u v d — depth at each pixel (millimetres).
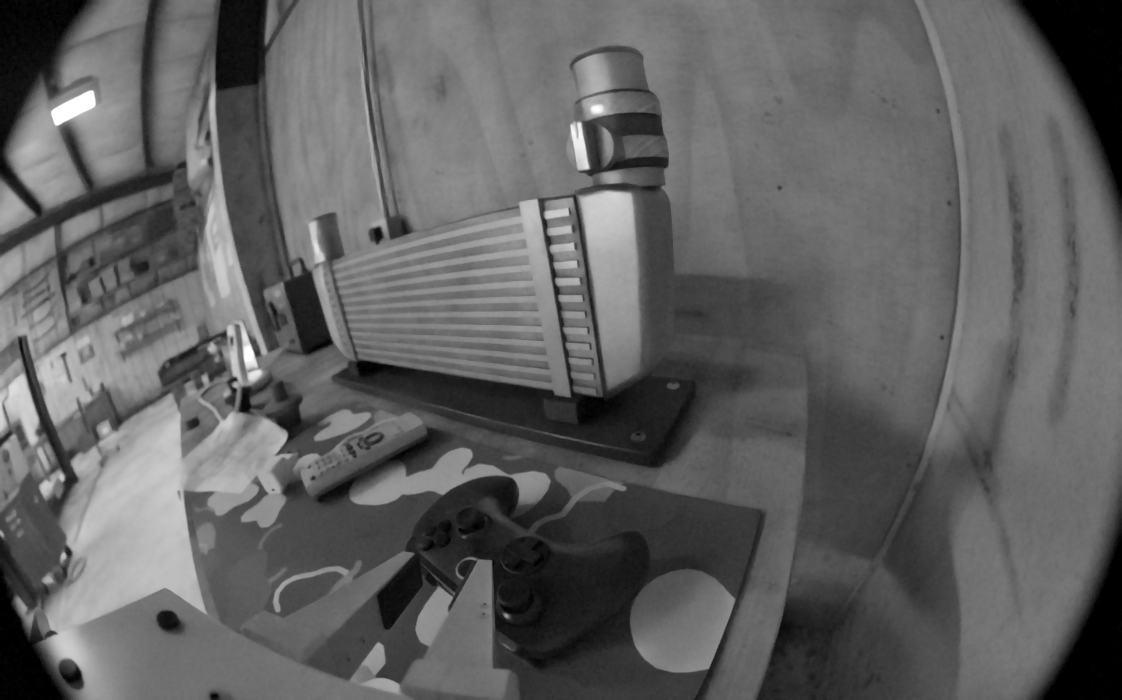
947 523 298
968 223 274
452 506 236
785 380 390
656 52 446
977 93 139
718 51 396
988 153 171
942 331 362
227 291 3120
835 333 484
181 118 2966
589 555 185
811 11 276
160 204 4137
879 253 395
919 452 438
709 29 382
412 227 917
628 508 266
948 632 180
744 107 422
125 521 1338
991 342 245
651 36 435
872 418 485
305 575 226
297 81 986
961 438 314
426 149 783
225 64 962
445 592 215
